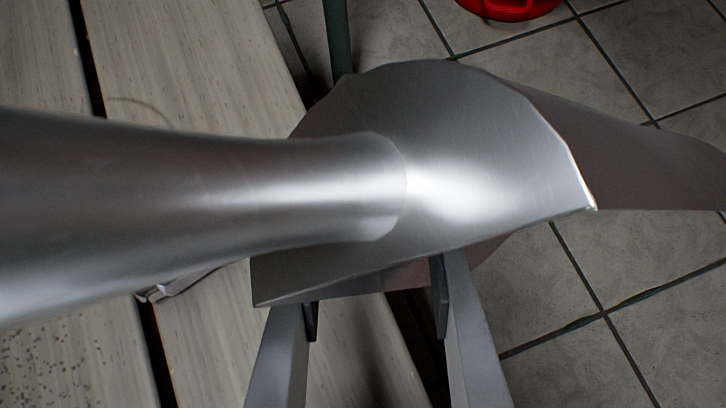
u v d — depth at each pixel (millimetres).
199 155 63
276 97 302
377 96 92
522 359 988
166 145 60
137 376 244
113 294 58
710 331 998
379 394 238
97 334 252
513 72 1242
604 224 1088
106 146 54
